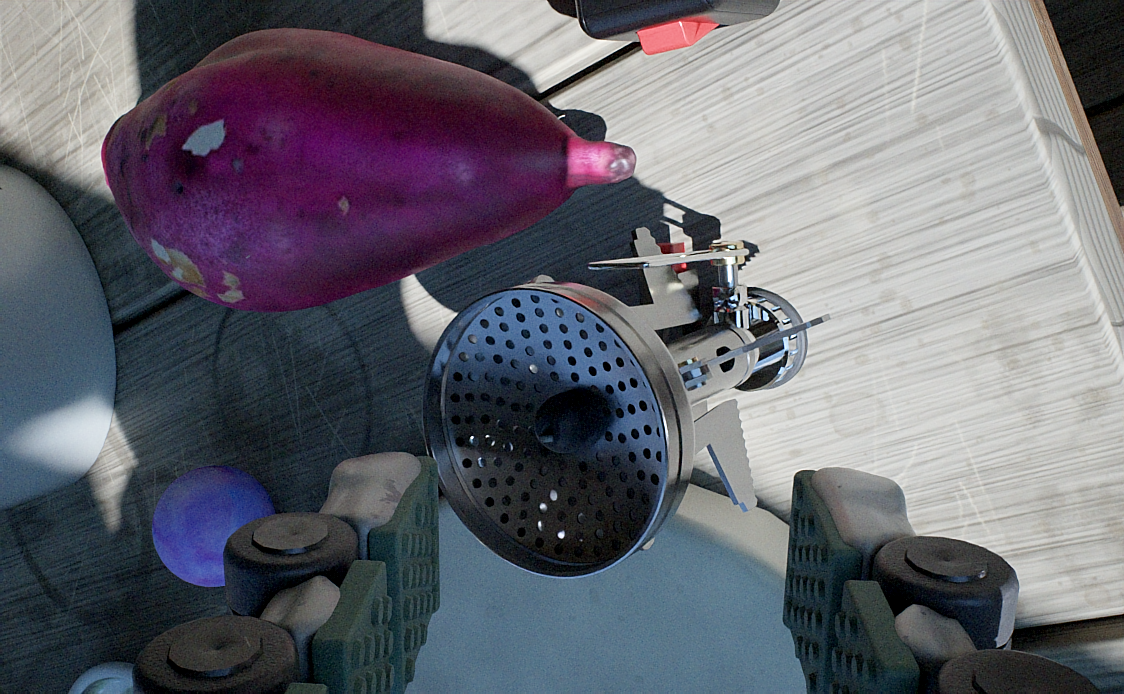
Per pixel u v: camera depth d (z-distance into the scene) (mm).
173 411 389
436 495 157
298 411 354
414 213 255
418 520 146
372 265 270
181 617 408
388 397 332
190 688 104
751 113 254
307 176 259
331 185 258
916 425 246
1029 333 230
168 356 385
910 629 115
